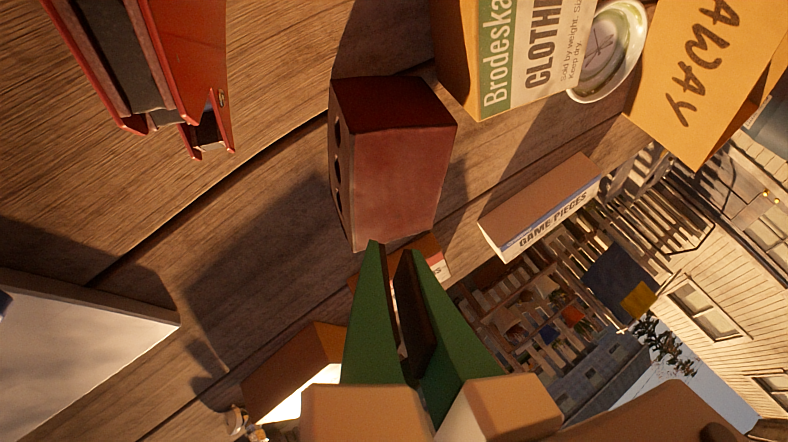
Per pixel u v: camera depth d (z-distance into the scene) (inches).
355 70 4.32
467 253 12.79
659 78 11.24
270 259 4.98
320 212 5.60
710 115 10.39
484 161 9.25
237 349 5.09
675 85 10.80
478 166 9.20
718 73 9.17
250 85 2.89
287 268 5.56
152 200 2.17
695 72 9.83
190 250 3.07
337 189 4.90
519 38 4.43
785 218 97.64
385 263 2.23
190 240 3.02
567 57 5.61
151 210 2.20
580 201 13.89
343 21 3.53
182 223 2.79
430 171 5.10
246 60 2.62
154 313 2.54
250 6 2.22
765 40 7.25
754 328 139.06
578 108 11.02
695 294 177.44
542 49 4.98
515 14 4.01
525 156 10.80
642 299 89.77
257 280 4.88
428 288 2.23
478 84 4.58
